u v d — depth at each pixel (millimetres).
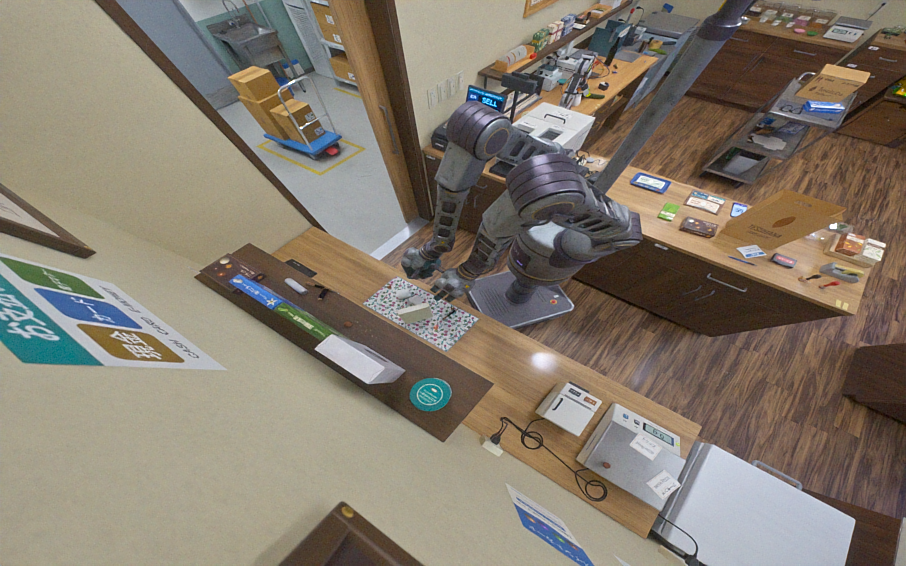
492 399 1186
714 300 1707
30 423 172
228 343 504
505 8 1597
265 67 3427
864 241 1439
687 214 1594
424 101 1625
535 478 917
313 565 163
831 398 1941
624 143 720
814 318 1447
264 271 913
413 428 659
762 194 2842
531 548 400
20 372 203
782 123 2636
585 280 2266
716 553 954
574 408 1056
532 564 357
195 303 631
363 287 1440
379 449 432
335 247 1559
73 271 424
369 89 1460
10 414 171
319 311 846
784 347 2109
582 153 1843
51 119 732
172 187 1022
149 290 538
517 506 541
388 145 1820
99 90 757
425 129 1790
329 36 3219
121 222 982
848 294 1353
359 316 838
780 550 957
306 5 2989
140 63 777
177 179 1017
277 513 212
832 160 3073
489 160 1811
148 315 423
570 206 453
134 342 327
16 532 124
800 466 1757
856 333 2157
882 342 2123
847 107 2210
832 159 3081
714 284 1595
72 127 766
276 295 808
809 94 2266
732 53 3111
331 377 683
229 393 340
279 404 387
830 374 2016
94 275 455
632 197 1657
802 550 956
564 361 1259
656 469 978
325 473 294
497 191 1862
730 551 956
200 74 3250
